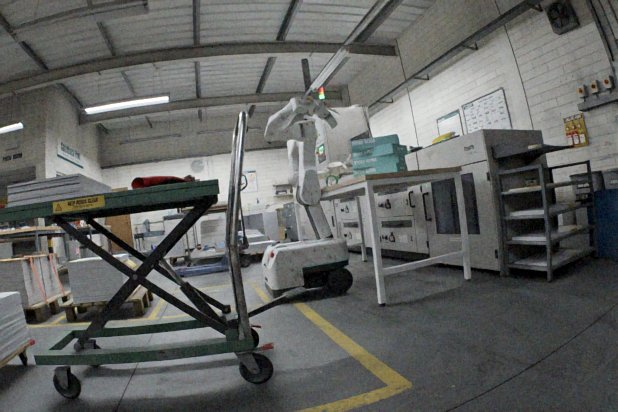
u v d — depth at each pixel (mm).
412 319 1675
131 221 9455
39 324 2043
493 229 2146
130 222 9322
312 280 2583
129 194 1048
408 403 901
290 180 2921
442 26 4974
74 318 2210
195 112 9547
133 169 9544
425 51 5576
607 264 1662
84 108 4881
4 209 915
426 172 2118
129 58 5206
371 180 2024
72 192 1018
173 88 7504
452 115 5232
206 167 10106
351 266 3639
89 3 3469
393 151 2113
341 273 2515
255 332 1534
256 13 5020
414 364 1163
